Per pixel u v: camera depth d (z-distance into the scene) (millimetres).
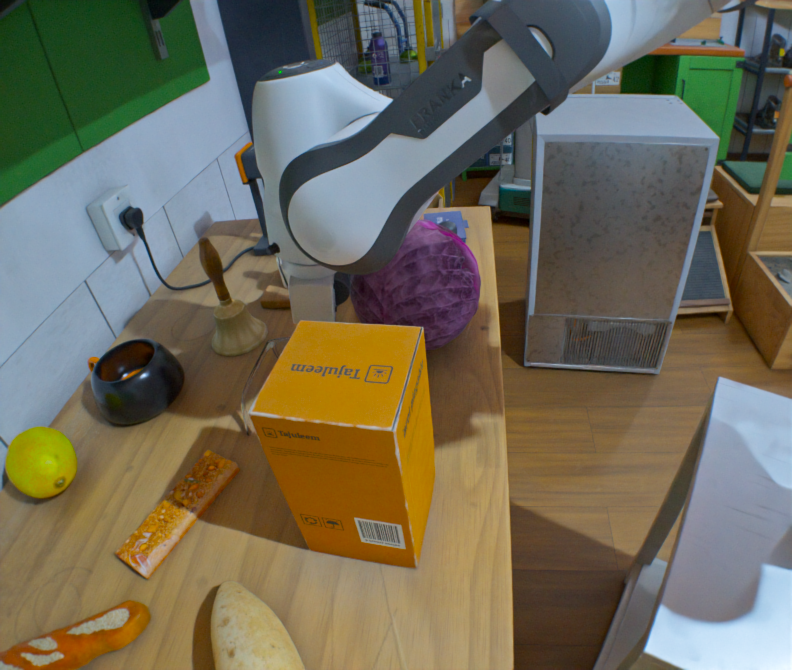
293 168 333
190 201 978
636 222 1348
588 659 1014
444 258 540
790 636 420
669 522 917
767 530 519
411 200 315
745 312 1797
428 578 402
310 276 501
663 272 1421
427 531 437
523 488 1402
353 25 2196
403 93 283
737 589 474
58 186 637
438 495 465
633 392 1630
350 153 309
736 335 1776
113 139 745
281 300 737
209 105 1040
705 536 530
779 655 409
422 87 276
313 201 325
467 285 550
